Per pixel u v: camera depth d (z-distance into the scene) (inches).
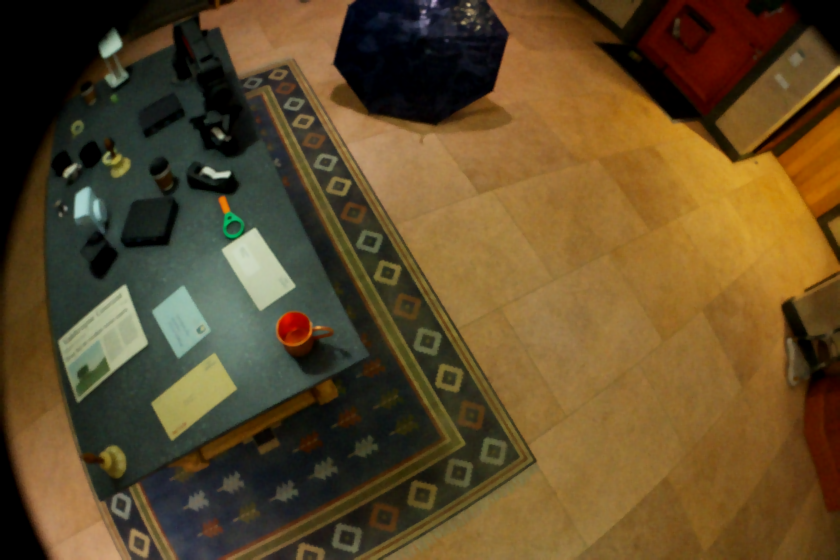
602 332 84.28
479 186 87.27
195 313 35.62
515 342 78.29
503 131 94.90
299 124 80.59
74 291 31.59
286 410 59.10
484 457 70.15
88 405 29.36
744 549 78.81
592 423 77.58
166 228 35.76
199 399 33.53
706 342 92.45
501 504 68.59
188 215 38.13
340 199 77.51
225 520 55.38
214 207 39.25
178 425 32.19
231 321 36.58
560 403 77.04
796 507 87.66
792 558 82.51
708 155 121.44
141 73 41.42
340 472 63.25
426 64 75.94
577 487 72.97
